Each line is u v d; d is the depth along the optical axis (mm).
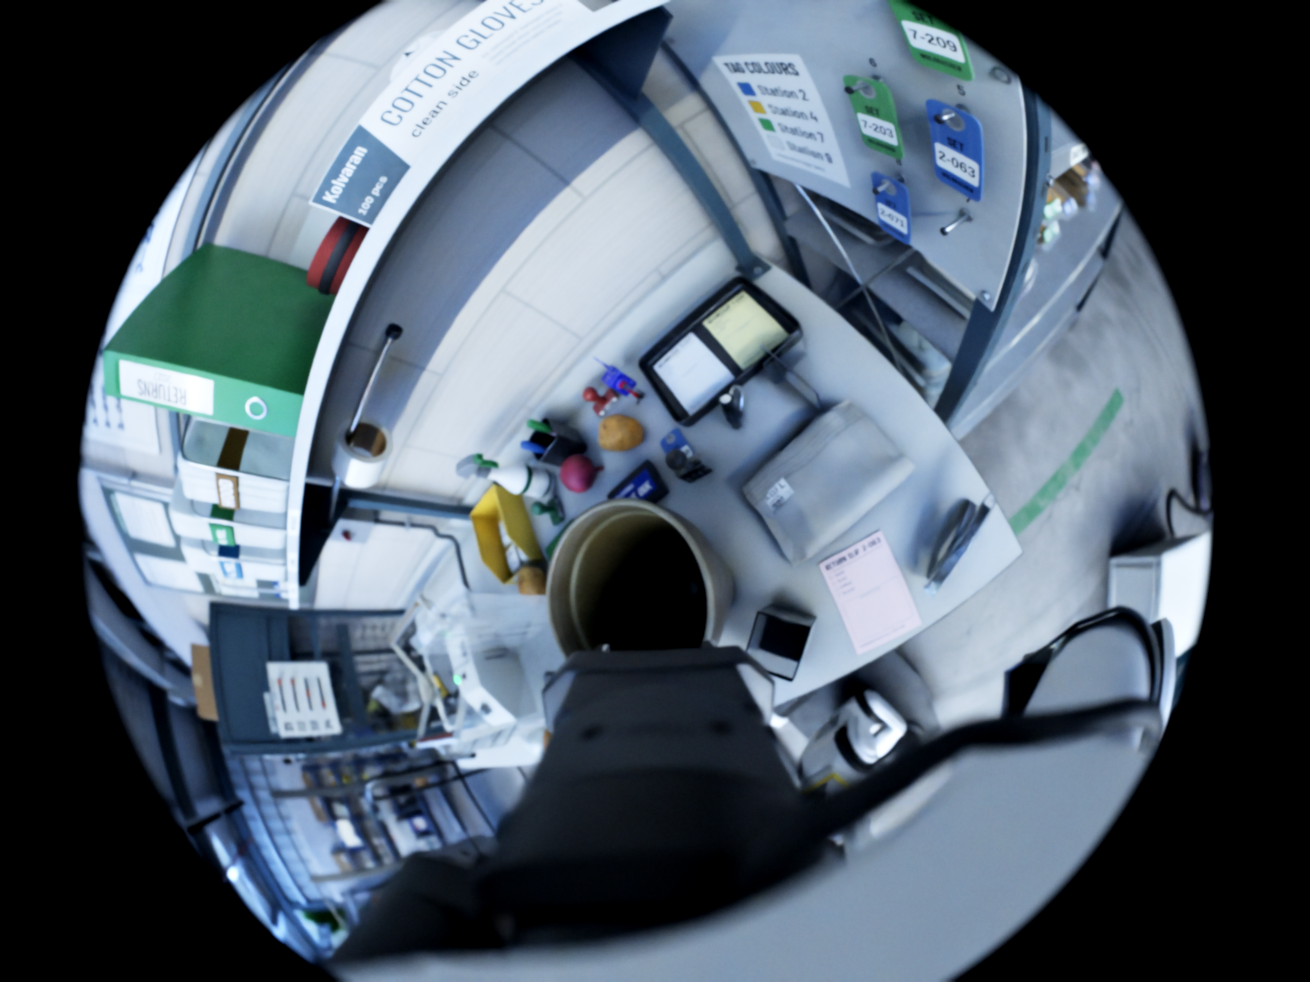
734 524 547
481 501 835
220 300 112
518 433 763
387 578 1036
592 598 510
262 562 307
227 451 198
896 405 418
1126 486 395
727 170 408
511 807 2132
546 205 382
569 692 133
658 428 653
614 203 419
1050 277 205
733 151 374
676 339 650
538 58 74
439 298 433
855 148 178
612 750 68
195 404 107
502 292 482
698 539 364
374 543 849
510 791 2146
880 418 431
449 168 264
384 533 839
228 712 394
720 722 82
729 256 565
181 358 73
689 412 612
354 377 453
